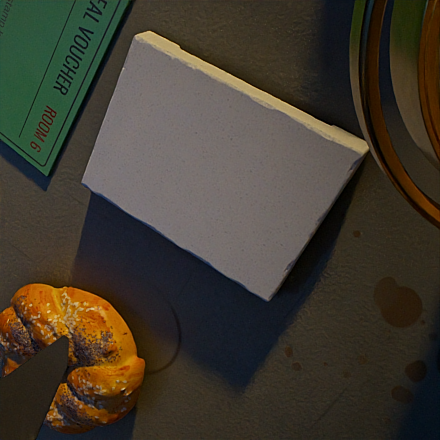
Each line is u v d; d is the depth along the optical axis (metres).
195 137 0.281
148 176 0.302
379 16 0.108
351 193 0.266
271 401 0.324
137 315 0.353
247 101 0.263
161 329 0.347
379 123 0.117
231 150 0.274
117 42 0.302
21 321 0.369
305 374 0.308
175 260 0.326
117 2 0.292
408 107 0.117
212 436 0.354
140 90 0.288
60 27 0.313
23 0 0.319
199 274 0.321
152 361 0.359
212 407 0.347
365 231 0.269
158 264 0.333
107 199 0.320
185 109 0.279
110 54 0.306
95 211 0.344
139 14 0.290
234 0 0.265
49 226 0.366
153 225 0.310
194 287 0.326
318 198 0.261
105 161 0.312
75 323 0.351
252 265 0.288
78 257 0.362
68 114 0.329
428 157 0.123
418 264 0.261
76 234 0.357
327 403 0.307
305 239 0.270
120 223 0.338
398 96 0.121
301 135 0.256
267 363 0.318
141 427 0.382
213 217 0.290
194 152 0.284
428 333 0.269
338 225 0.274
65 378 0.374
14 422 0.112
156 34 0.287
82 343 0.349
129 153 0.303
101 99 0.317
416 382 0.279
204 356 0.338
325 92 0.258
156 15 0.286
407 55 0.112
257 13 0.262
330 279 0.284
